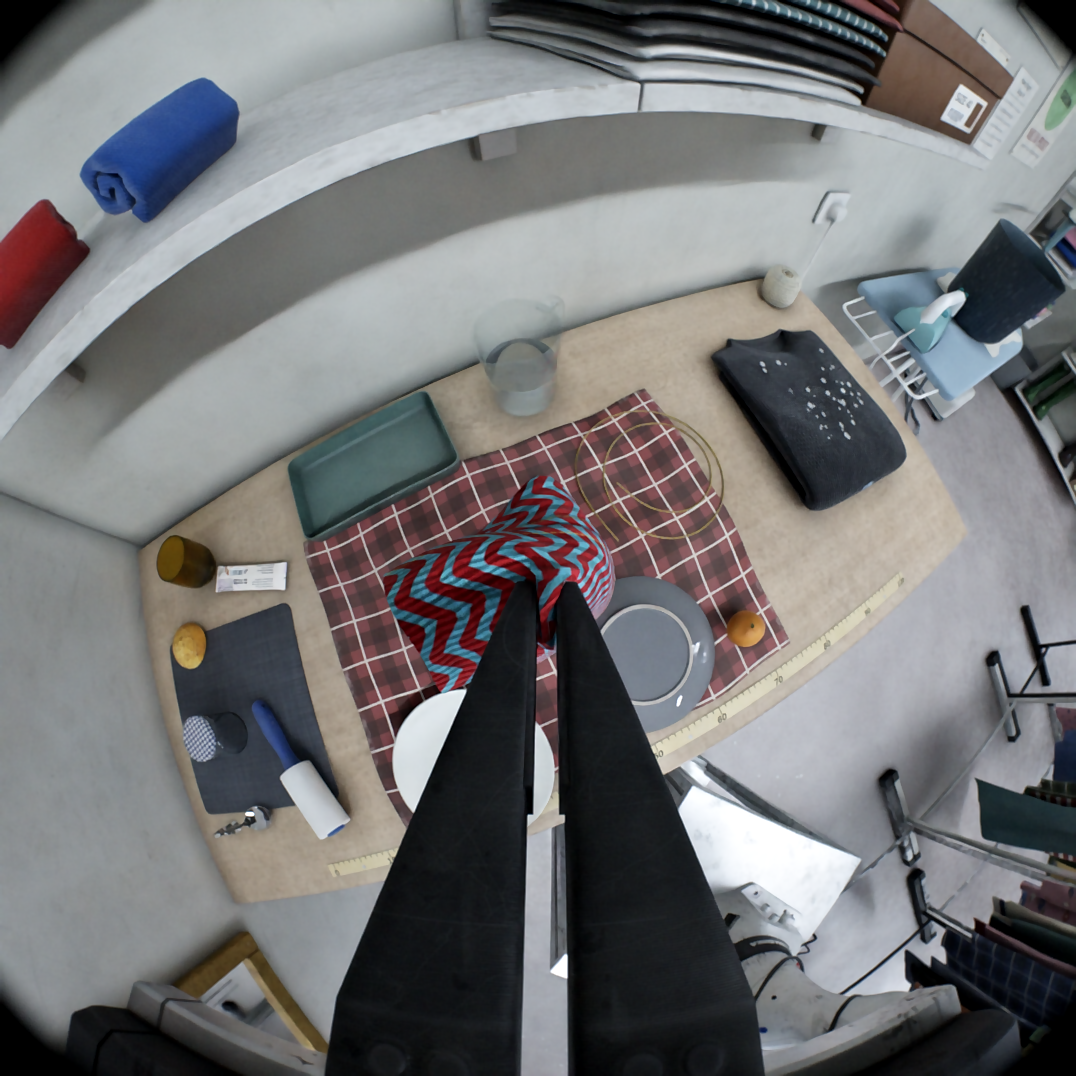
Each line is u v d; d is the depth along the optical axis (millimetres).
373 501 581
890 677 1257
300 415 575
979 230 739
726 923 372
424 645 102
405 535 568
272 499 594
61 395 264
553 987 965
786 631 511
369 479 592
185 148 106
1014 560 1350
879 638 1307
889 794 1077
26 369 99
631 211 482
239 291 344
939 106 148
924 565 526
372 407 648
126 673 450
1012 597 1295
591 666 75
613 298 655
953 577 1354
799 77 141
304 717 494
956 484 1487
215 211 113
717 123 359
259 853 428
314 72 182
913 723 1189
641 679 479
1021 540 1378
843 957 883
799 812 1137
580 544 119
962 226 702
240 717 491
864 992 781
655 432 602
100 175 83
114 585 491
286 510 587
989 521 1421
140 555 574
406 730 471
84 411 318
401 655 520
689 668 478
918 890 904
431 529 569
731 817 472
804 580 531
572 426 608
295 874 421
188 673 510
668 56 123
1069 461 1289
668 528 559
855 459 525
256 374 460
